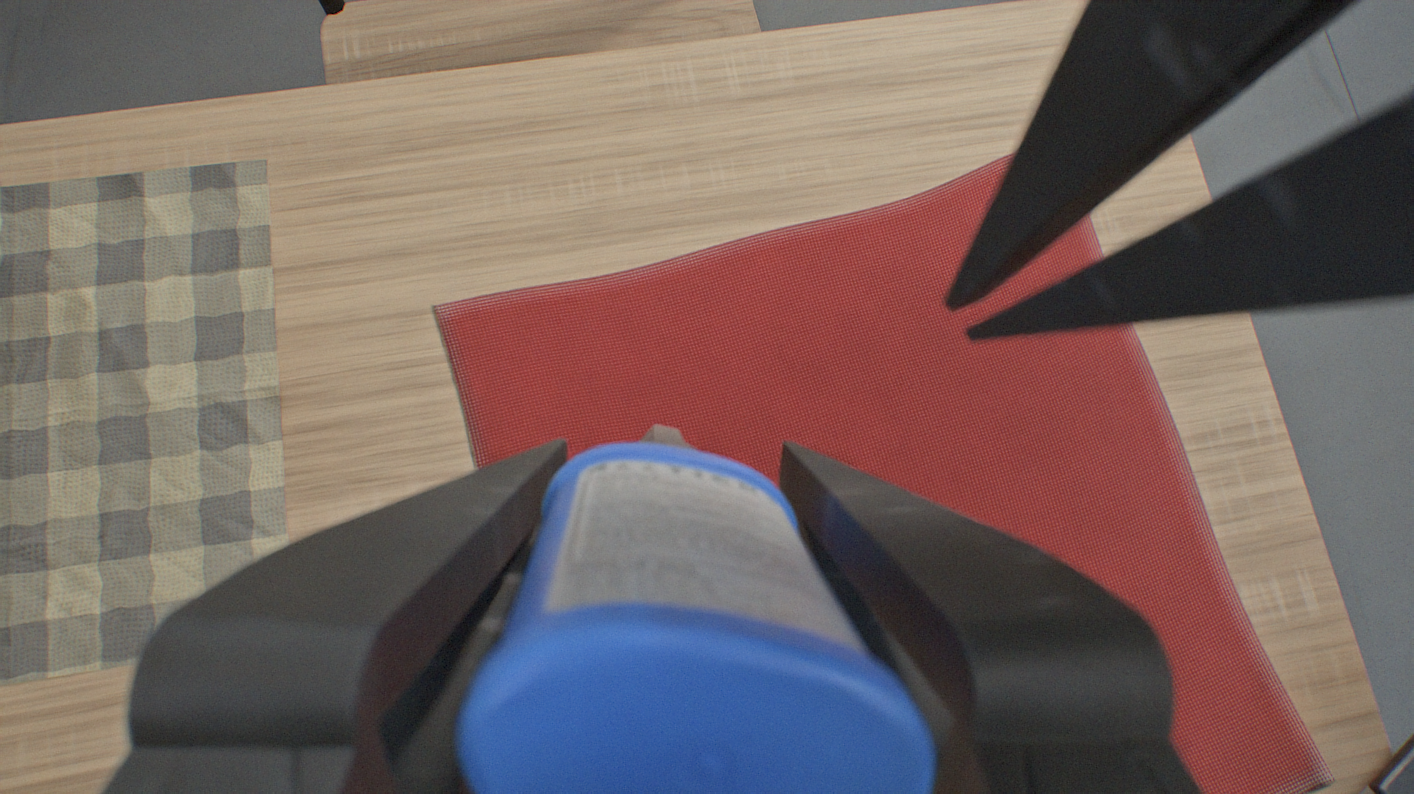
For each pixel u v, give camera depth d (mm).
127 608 305
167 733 67
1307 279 57
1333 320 1184
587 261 347
